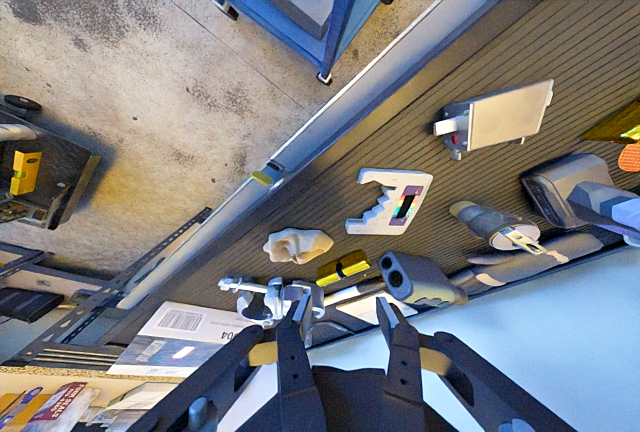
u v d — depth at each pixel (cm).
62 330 47.4
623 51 12.9
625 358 23.9
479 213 17.7
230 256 24.4
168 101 79.9
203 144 92.1
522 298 34.0
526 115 12.5
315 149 22.3
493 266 26.0
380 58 17.3
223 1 57.1
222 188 108.3
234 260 24.9
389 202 18.1
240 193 25.7
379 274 29.2
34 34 65.3
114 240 129.8
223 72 74.8
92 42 67.3
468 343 34.5
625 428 21.1
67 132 85.4
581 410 23.4
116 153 92.5
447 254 26.7
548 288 32.8
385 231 20.6
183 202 113.0
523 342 30.3
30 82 73.5
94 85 75.1
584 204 16.2
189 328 29.0
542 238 25.7
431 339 9.8
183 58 71.4
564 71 13.4
